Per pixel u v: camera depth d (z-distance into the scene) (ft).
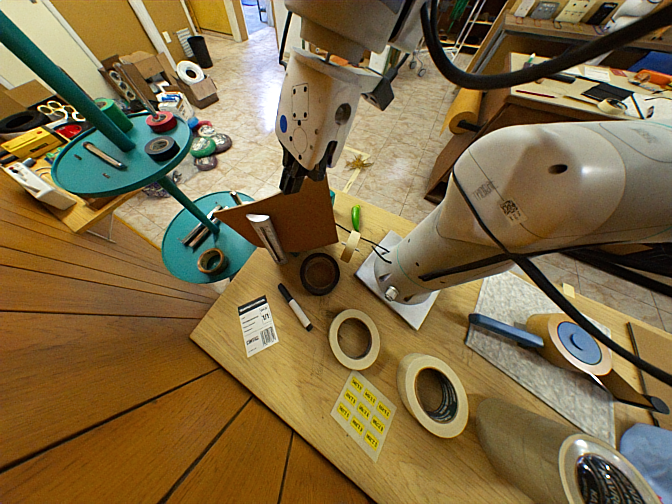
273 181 5.953
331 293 1.593
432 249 0.933
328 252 1.788
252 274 1.681
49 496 0.409
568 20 5.538
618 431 1.160
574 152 0.418
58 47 6.778
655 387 1.249
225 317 1.501
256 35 13.330
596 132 0.446
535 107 2.866
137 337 1.080
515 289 1.590
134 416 0.671
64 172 1.241
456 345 1.396
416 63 10.666
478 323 1.352
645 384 1.259
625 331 1.438
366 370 1.322
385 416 1.195
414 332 1.441
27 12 6.035
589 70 3.326
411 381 1.172
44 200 2.002
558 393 1.243
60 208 2.132
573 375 1.291
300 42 10.285
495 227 0.570
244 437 0.894
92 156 1.323
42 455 0.456
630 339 1.409
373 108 8.188
